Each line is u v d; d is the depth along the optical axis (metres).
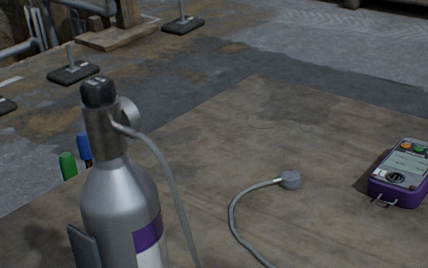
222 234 0.826
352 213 0.845
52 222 0.880
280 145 1.021
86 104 0.497
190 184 0.939
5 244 0.843
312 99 1.163
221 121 1.112
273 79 1.256
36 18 4.977
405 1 3.966
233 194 0.907
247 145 1.030
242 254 0.788
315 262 0.764
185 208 0.885
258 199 0.891
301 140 1.031
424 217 0.826
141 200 0.531
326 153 0.988
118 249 0.540
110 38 3.961
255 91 1.213
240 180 0.938
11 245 0.840
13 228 0.874
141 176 0.540
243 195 0.903
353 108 1.118
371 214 0.840
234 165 0.977
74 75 3.448
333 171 0.941
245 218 0.854
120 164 0.525
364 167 0.944
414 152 0.908
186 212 0.877
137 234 0.537
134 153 1.035
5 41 5.567
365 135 1.029
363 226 0.819
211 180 0.944
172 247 0.811
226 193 0.911
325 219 0.838
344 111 1.110
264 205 0.877
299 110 1.127
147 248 0.551
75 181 0.972
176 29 4.015
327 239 0.801
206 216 0.865
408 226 0.812
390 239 0.791
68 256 0.810
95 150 0.514
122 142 0.518
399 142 0.937
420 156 0.897
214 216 0.863
